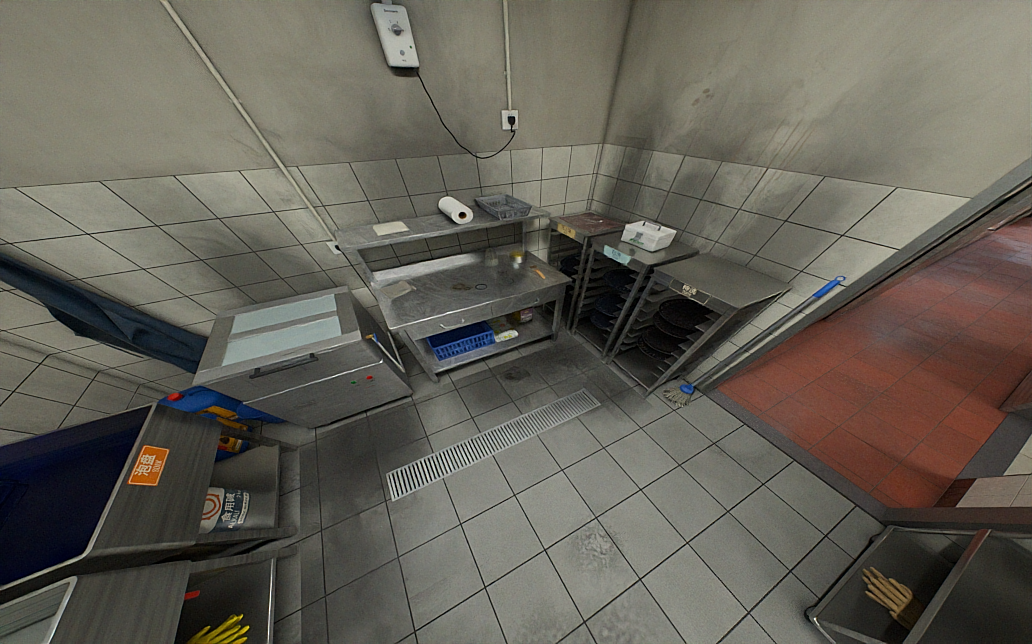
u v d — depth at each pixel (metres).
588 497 1.433
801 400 1.883
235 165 1.062
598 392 1.939
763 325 1.378
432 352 2.006
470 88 1.191
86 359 1.357
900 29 0.729
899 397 1.899
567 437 1.685
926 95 0.742
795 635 1.065
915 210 0.842
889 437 1.678
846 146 0.896
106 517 0.744
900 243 0.896
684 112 1.232
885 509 1.387
